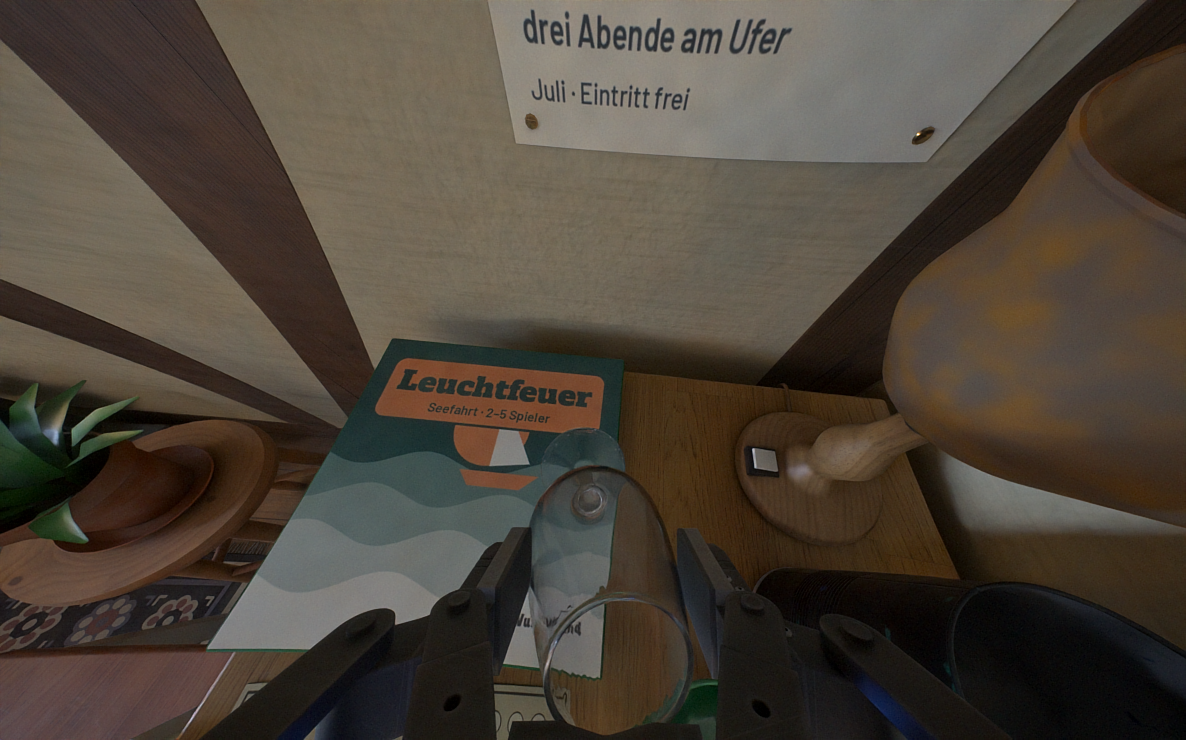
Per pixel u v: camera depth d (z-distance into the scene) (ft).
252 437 2.321
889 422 0.859
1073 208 0.400
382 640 0.243
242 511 2.112
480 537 0.997
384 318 1.634
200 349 2.186
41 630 3.072
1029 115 0.745
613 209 0.988
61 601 1.915
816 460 1.073
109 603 3.129
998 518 1.138
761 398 1.433
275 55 0.805
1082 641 0.607
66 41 0.875
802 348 1.438
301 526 1.014
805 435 1.266
